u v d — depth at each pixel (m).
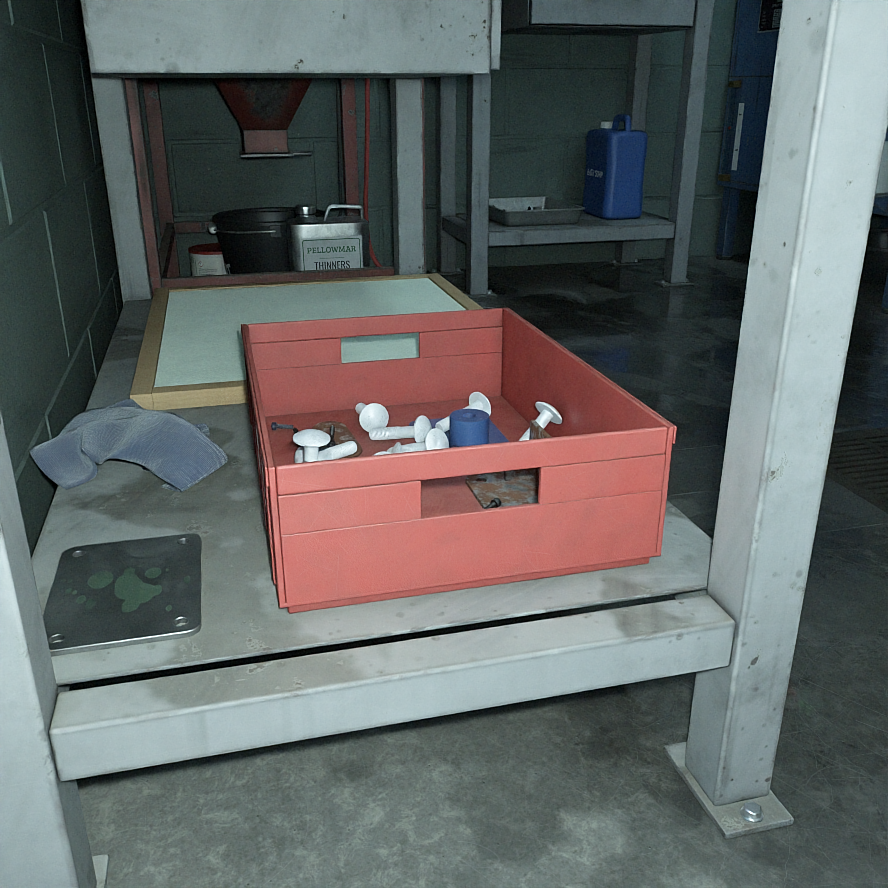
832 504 1.204
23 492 0.840
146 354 1.180
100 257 1.559
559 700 0.819
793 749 0.757
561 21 2.201
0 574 0.473
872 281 2.561
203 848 0.660
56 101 1.253
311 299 1.502
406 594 0.651
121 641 0.594
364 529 0.615
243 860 0.649
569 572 0.681
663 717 0.796
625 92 2.724
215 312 1.415
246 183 2.543
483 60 1.145
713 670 0.668
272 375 0.964
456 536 0.636
